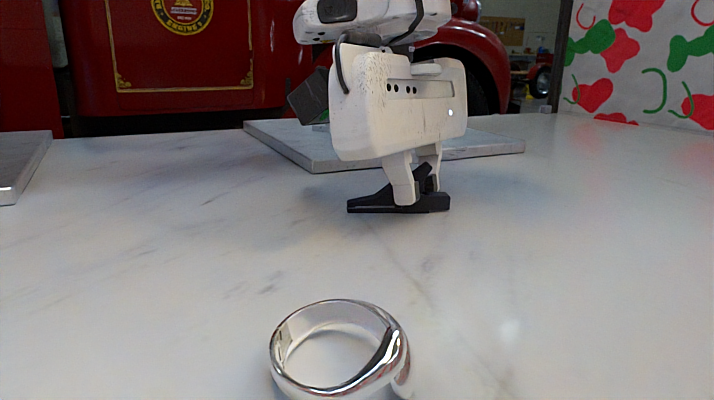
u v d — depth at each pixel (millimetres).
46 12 2254
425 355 226
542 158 651
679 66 885
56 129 2286
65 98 2477
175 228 377
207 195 462
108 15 2158
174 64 2367
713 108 843
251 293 280
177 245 345
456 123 460
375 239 363
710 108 847
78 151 638
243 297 275
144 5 2221
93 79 2219
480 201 460
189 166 571
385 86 339
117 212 410
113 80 2249
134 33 2232
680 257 342
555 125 948
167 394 198
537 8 13382
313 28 356
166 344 231
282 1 2656
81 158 600
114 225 381
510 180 537
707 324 257
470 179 538
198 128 2653
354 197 464
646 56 937
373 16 358
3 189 416
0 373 208
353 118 326
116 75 2248
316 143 636
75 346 228
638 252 349
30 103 2211
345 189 490
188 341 233
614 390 205
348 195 470
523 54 12806
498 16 12850
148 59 2297
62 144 680
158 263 316
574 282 301
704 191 508
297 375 211
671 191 506
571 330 249
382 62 336
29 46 2151
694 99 869
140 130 2522
